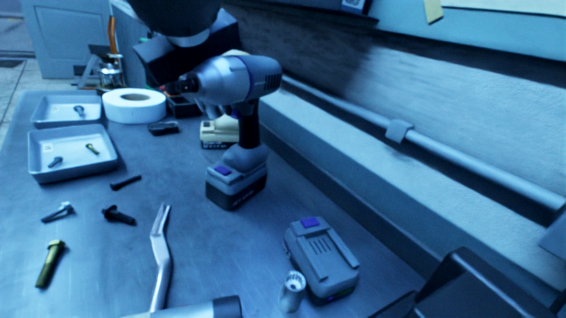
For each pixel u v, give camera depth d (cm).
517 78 29.5
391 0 37.6
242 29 76.3
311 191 55.6
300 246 35.6
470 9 30.4
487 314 20.5
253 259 37.8
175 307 27.2
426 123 38.5
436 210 39.6
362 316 33.0
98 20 323.3
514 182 29.9
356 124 49.0
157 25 26.5
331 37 50.0
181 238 38.8
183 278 33.3
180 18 25.7
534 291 31.6
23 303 27.7
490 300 21.7
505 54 30.0
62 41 311.8
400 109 41.4
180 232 39.7
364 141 48.2
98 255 34.1
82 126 57.4
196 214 43.7
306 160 58.2
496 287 23.1
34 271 30.9
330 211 50.7
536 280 31.3
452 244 38.4
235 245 39.4
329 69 51.9
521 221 31.6
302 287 30.3
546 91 27.9
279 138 65.4
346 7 37.6
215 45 34.7
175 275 33.5
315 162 57.3
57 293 29.2
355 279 33.6
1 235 34.1
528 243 31.5
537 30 26.4
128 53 272.7
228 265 36.1
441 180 38.2
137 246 36.2
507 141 31.3
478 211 35.1
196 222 42.1
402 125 39.1
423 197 40.9
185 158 58.3
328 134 55.5
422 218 41.4
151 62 29.9
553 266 30.0
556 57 25.7
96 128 59.3
